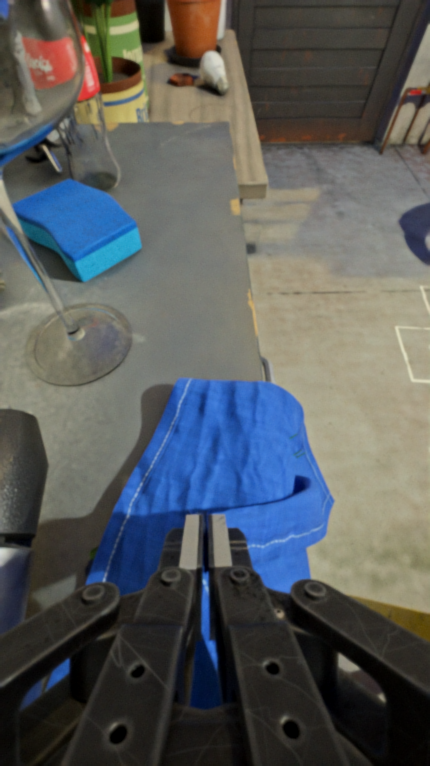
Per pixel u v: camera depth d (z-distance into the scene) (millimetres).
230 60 892
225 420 185
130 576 152
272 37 1841
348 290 1552
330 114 2169
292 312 1477
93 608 71
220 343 230
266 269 1628
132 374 216
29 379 213
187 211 313
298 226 1815
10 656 59
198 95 764
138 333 234
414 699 54
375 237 1766
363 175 2103
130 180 342
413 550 976
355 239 1756
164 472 174
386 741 58
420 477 1090
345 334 1411
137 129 405
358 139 2299
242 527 140
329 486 1073
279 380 1287
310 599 74
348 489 1068
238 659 53
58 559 159
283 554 155
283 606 79
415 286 1568
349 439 1159
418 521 1018
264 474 170
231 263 274
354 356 1350
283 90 2058
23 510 134
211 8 772
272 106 2120
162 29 954
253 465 172
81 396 207
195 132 401
